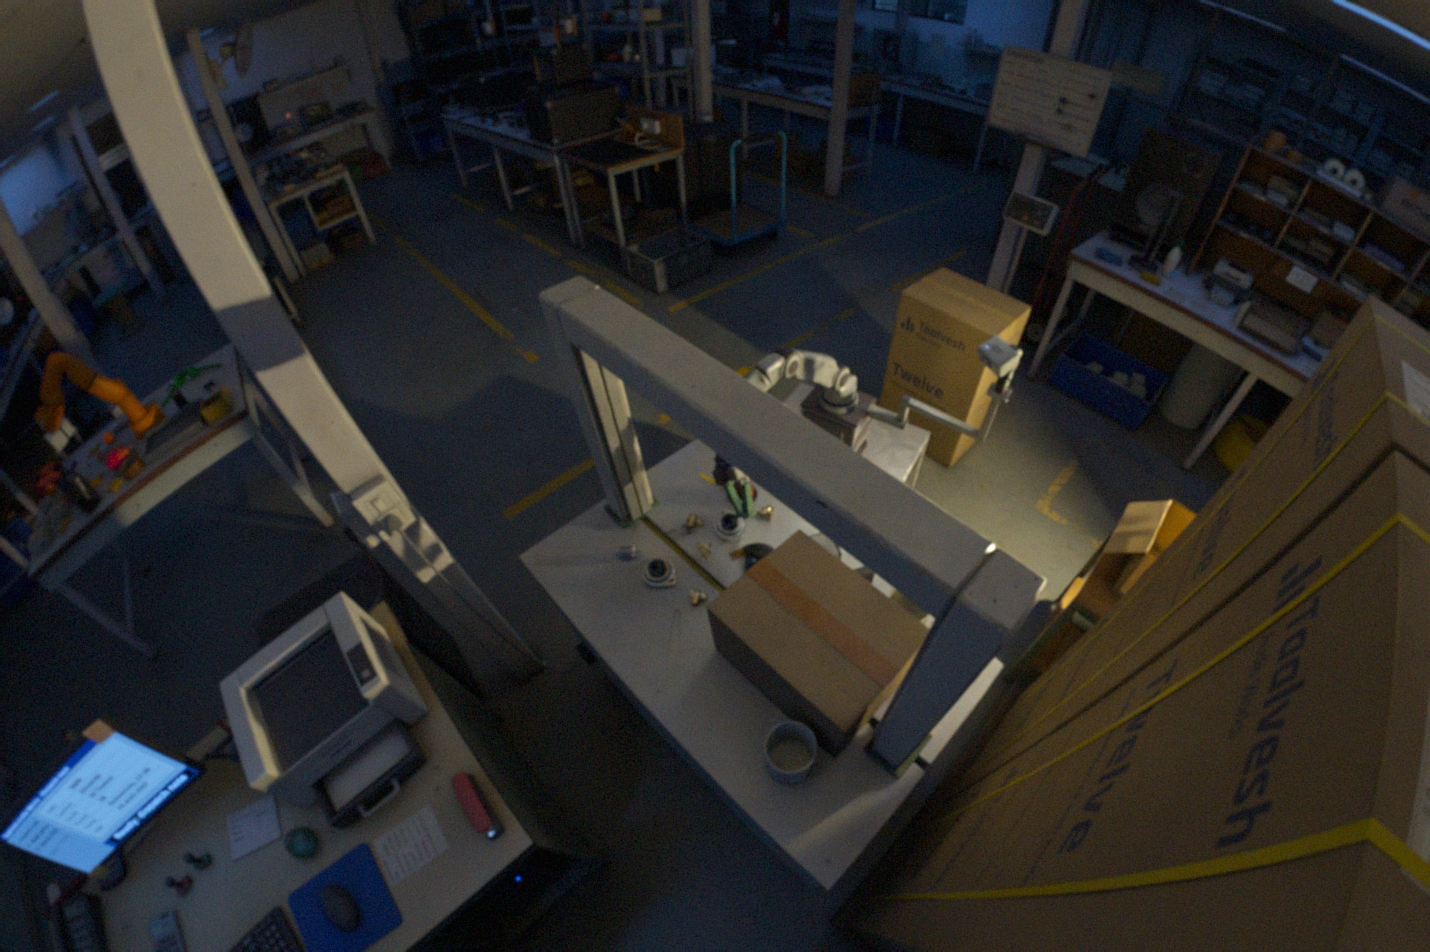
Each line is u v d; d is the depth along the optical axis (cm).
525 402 278.7
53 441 113.1
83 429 233.2
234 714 79.9
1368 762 20.1
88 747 52.6
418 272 372.7
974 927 55.7
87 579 180.8
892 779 103.4
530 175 453.3
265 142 422.6
